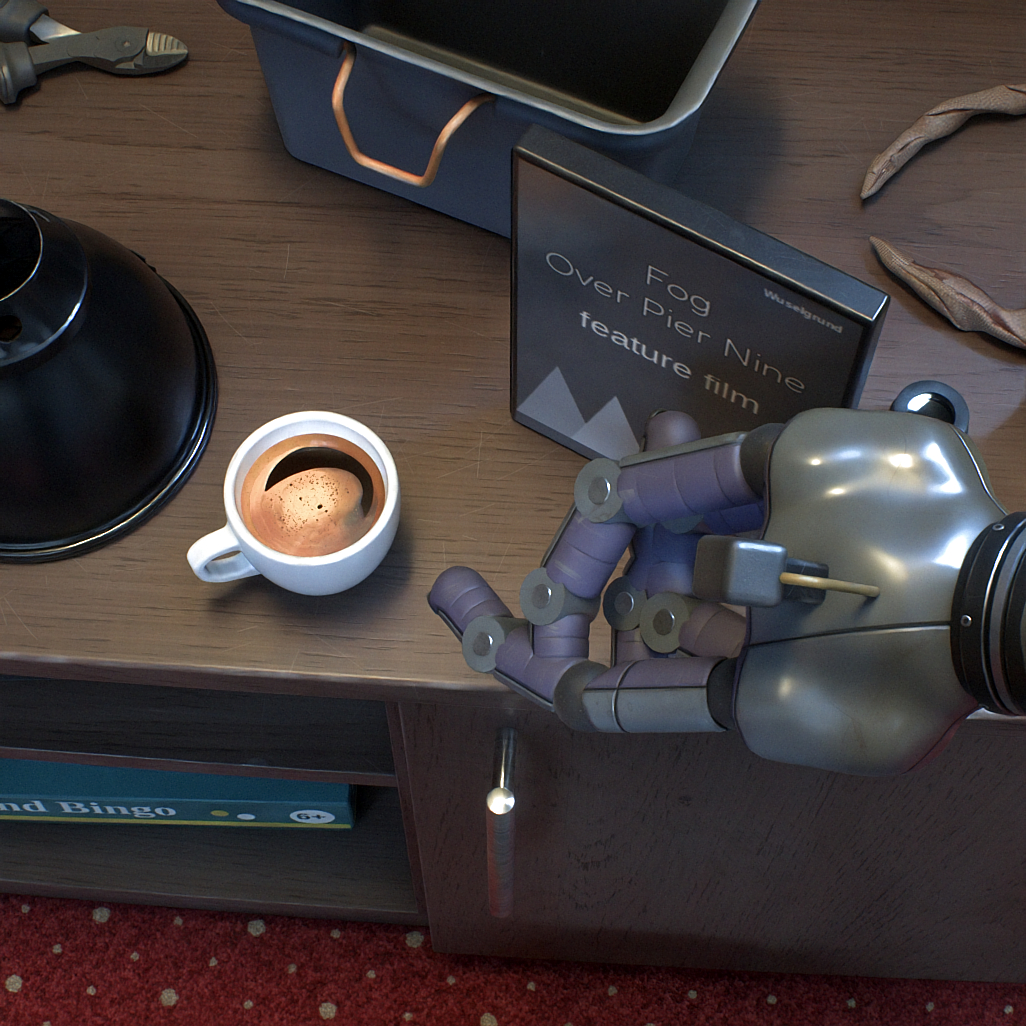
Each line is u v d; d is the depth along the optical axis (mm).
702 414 757
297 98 853
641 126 747
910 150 897
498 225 876
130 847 1257
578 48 888
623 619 700
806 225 892
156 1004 1291
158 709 1056
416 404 853
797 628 592
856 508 592
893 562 578
